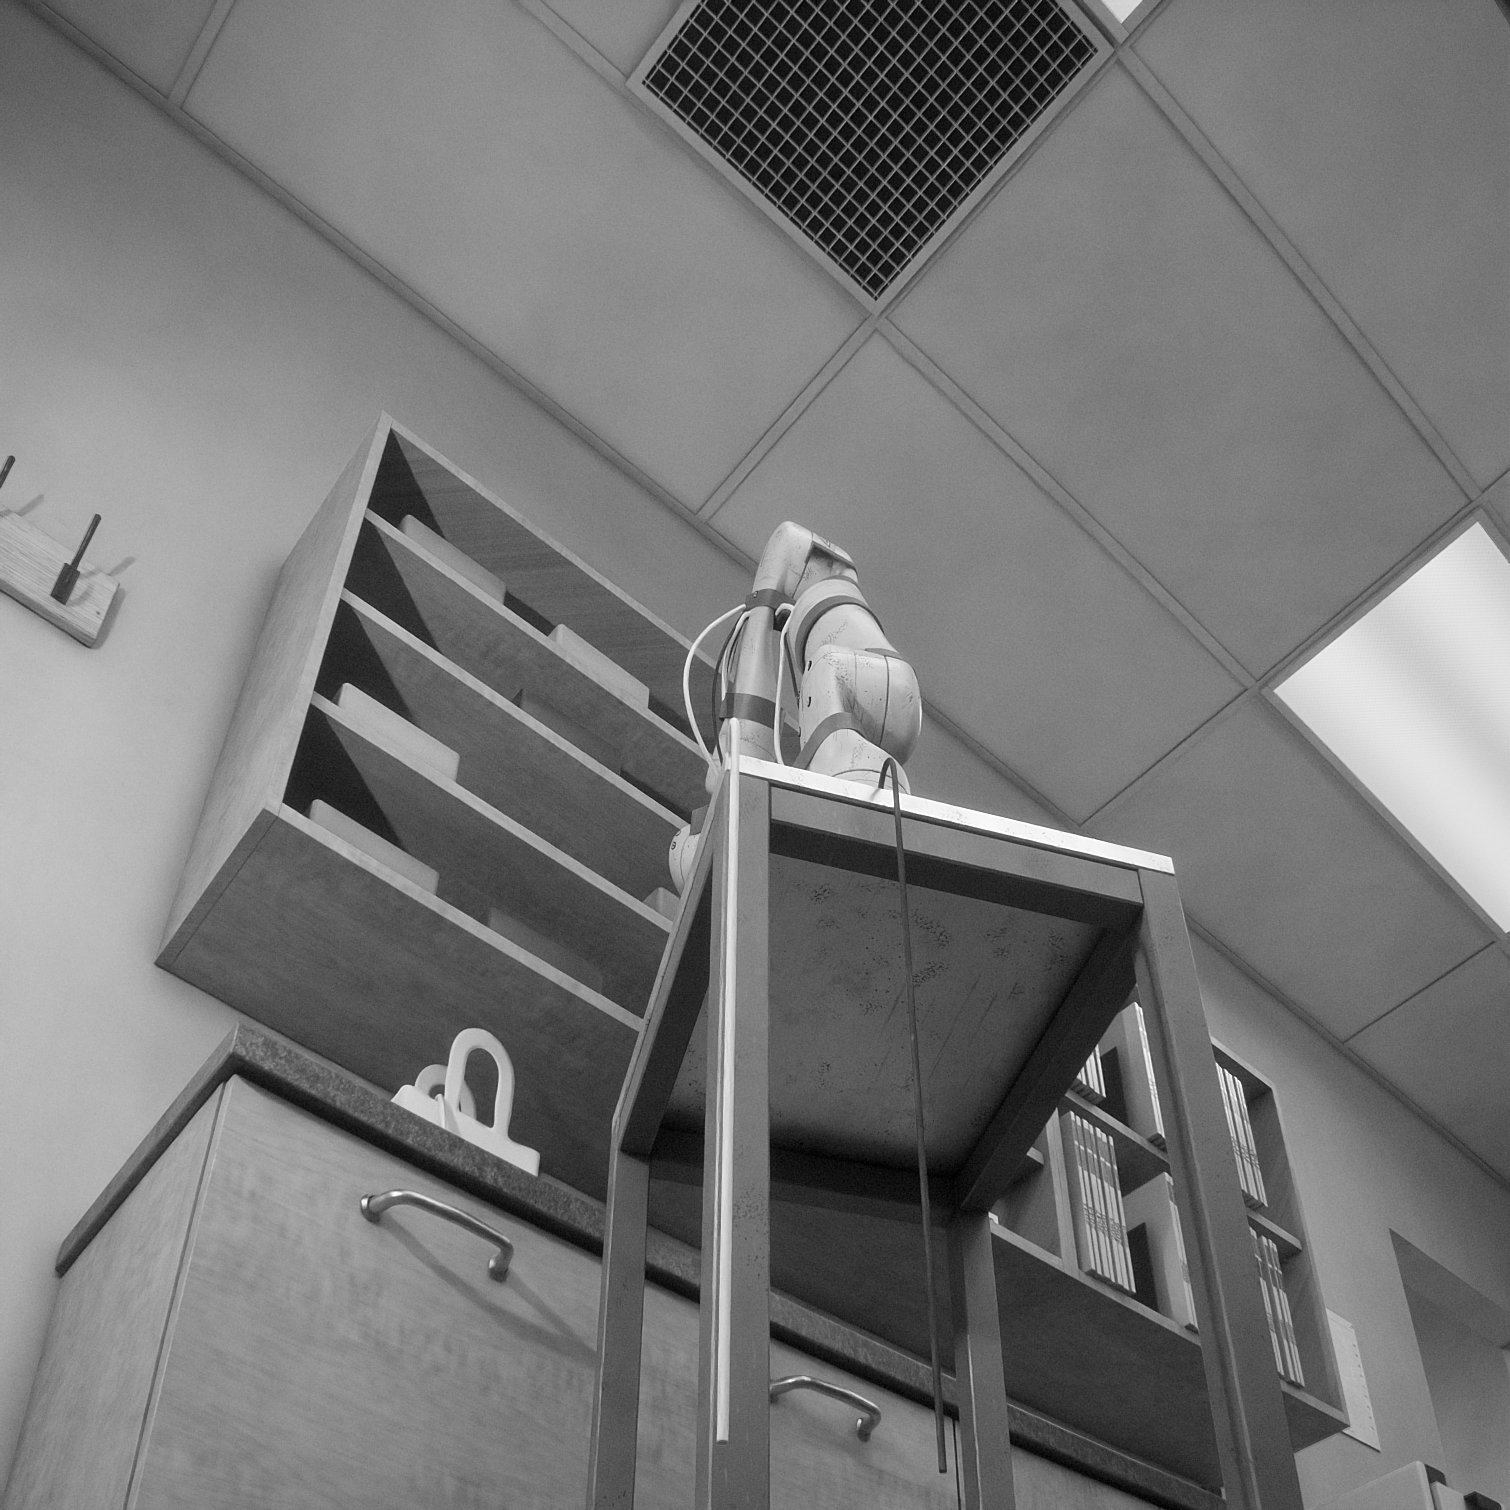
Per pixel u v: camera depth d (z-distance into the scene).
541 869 1.762
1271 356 2.703
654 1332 1.311
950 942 1.044
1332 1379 2.469
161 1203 1.159
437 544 1.894
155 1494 0.931
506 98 2.406
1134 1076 2.505
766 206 2.514
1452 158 2.443
